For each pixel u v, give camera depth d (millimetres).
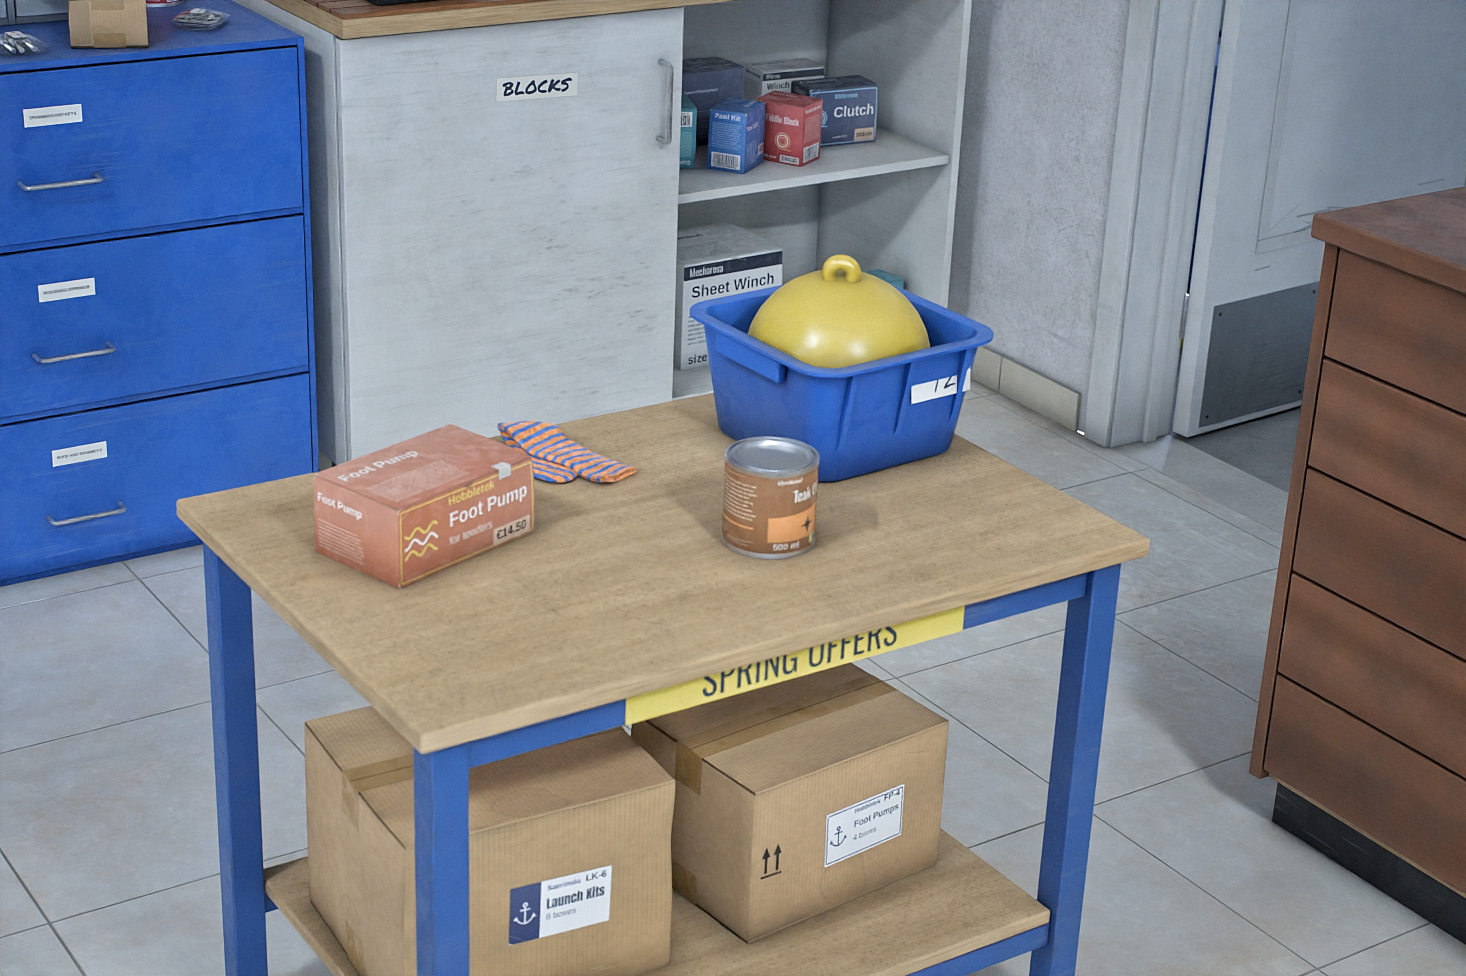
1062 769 2720
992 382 4910
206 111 3798
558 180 4192
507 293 4216
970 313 4945
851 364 2673
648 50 4200
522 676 2254
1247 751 3561
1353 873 3262
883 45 4827
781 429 2720
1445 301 2886
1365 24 4582
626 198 4285
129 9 3705
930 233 4813
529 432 2753
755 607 2410
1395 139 4761
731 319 2830
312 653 3728
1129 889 3200
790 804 2661
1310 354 3089
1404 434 2980
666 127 4240
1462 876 3041
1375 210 3035
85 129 3699
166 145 3781
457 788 2215
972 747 3537
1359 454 3050
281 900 2743
